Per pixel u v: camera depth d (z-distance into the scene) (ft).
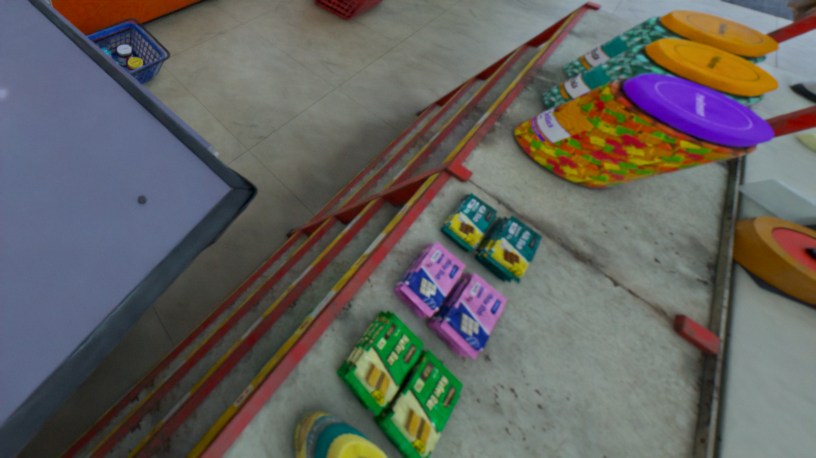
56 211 0.886
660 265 1.426
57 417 2.498
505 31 6.285
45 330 0.702
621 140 1.470
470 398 1.114
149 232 0.852
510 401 1.110
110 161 0.999
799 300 1.382
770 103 2.217
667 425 1.077
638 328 1.263
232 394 1.484
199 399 1.469
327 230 2.597
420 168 2.337
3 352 0.675
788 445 1.085
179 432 1.397
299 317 1.695
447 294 1.268
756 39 1.718
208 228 0.849
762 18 6.804
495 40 6.071
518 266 1.341
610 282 1.375
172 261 0.792
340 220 2.646
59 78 1.252
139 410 1.859
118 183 0.948
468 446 1.035
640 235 1.517
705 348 1.208
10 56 1.338
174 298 3.064
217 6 6.725
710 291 1.358
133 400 2.332
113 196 0.920
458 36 6.139
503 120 1.997
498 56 5.735
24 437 0.584
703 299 1.337
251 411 1.080
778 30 2.271
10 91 1.198
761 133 1.267
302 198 3.793
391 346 1.149
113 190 0.933
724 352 1.265
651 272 1.405
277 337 1.634
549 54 2.467
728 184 1.714
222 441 1.031
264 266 2.967
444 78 5.303
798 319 1.338
